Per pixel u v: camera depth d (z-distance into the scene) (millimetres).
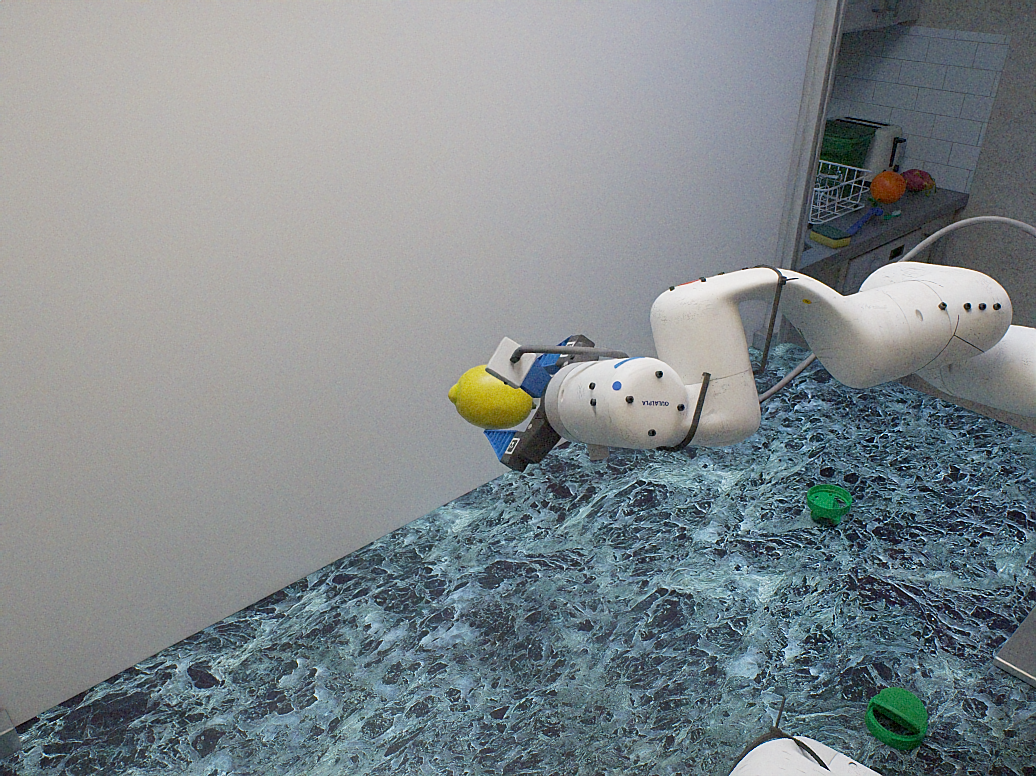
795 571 1236
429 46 1036
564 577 1223
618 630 1133
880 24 2622
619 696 1038
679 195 1492
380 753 966
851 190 2664
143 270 900
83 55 788
